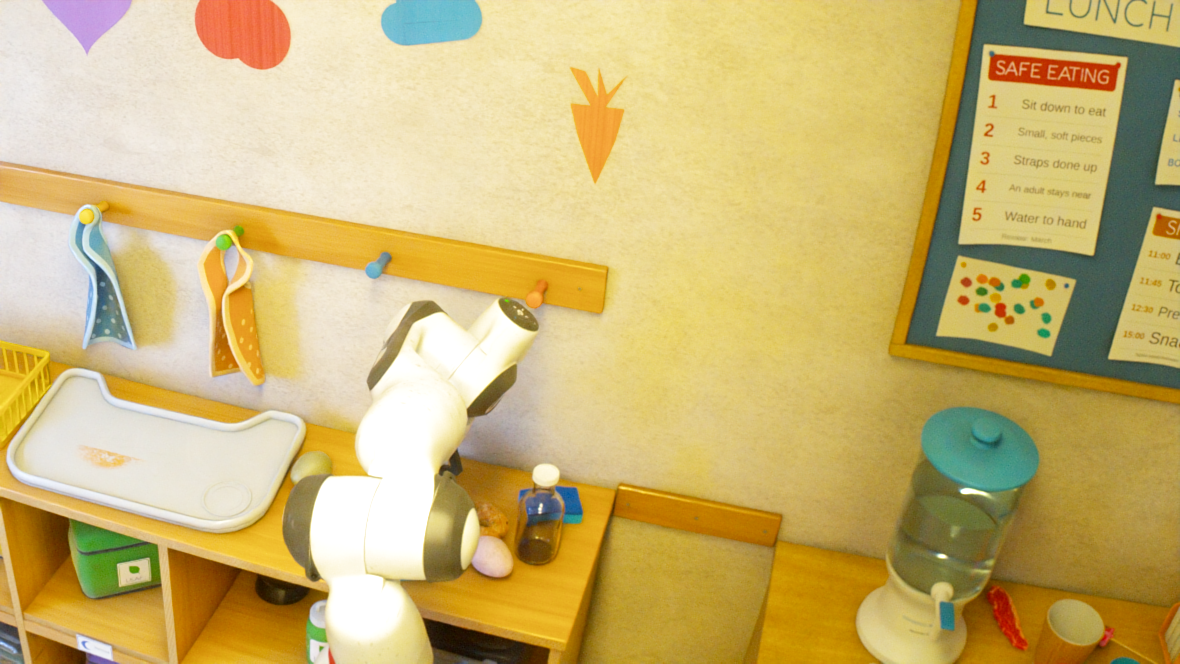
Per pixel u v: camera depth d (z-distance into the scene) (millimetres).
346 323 2204
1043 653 1554
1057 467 1658
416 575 1324
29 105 2323
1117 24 1363
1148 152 1404
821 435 1850
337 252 2126
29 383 2393
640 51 1744
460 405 1475
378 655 1331
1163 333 1479
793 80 1648
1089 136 1442
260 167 2146
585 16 1763
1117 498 1620
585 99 1818
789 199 1723
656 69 1744
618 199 1860
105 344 2500
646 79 1758
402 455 1377
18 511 2344
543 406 2084
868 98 1602
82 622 2382
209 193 2220
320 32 1981
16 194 2409
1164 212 1419
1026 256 1556
